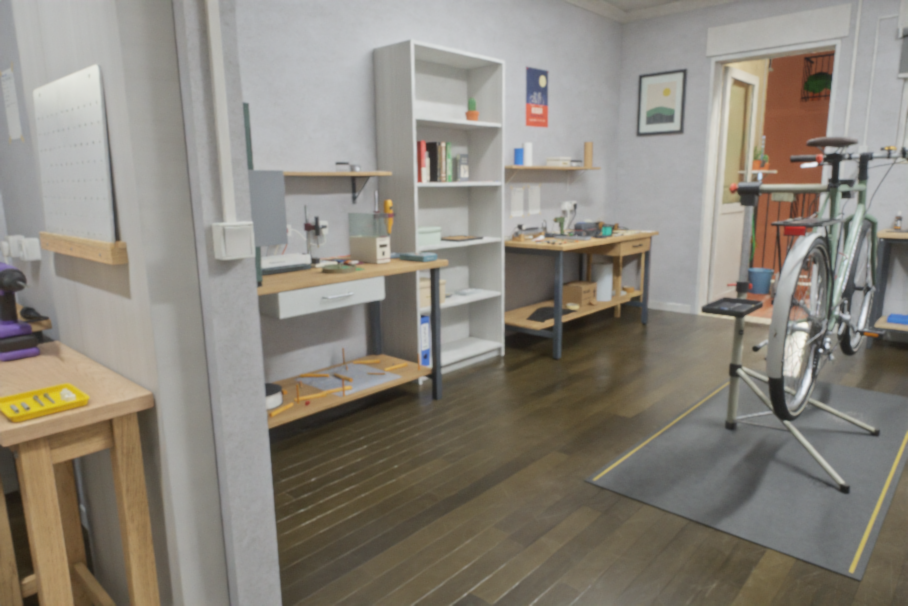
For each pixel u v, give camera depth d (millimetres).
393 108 3315
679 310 5369
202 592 1286
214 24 1108
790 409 2078
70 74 1233
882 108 4178
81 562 1627
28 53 1401
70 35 1199
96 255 1203
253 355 1262
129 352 1247
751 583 1750
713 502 2185
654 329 4753
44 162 1402
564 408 3120
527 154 4246
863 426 2729
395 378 3129
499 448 2660
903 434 2742
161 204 1127
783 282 1882
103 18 1075
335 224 3313
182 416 1206
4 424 1027
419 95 3638
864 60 4206
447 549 1931
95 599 1502
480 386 3474
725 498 2211
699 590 1723
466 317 4217
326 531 2040
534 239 4130
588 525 2057
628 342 4380
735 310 2440
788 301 1854
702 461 2504
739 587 1734
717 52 4827
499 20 4113
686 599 1687
